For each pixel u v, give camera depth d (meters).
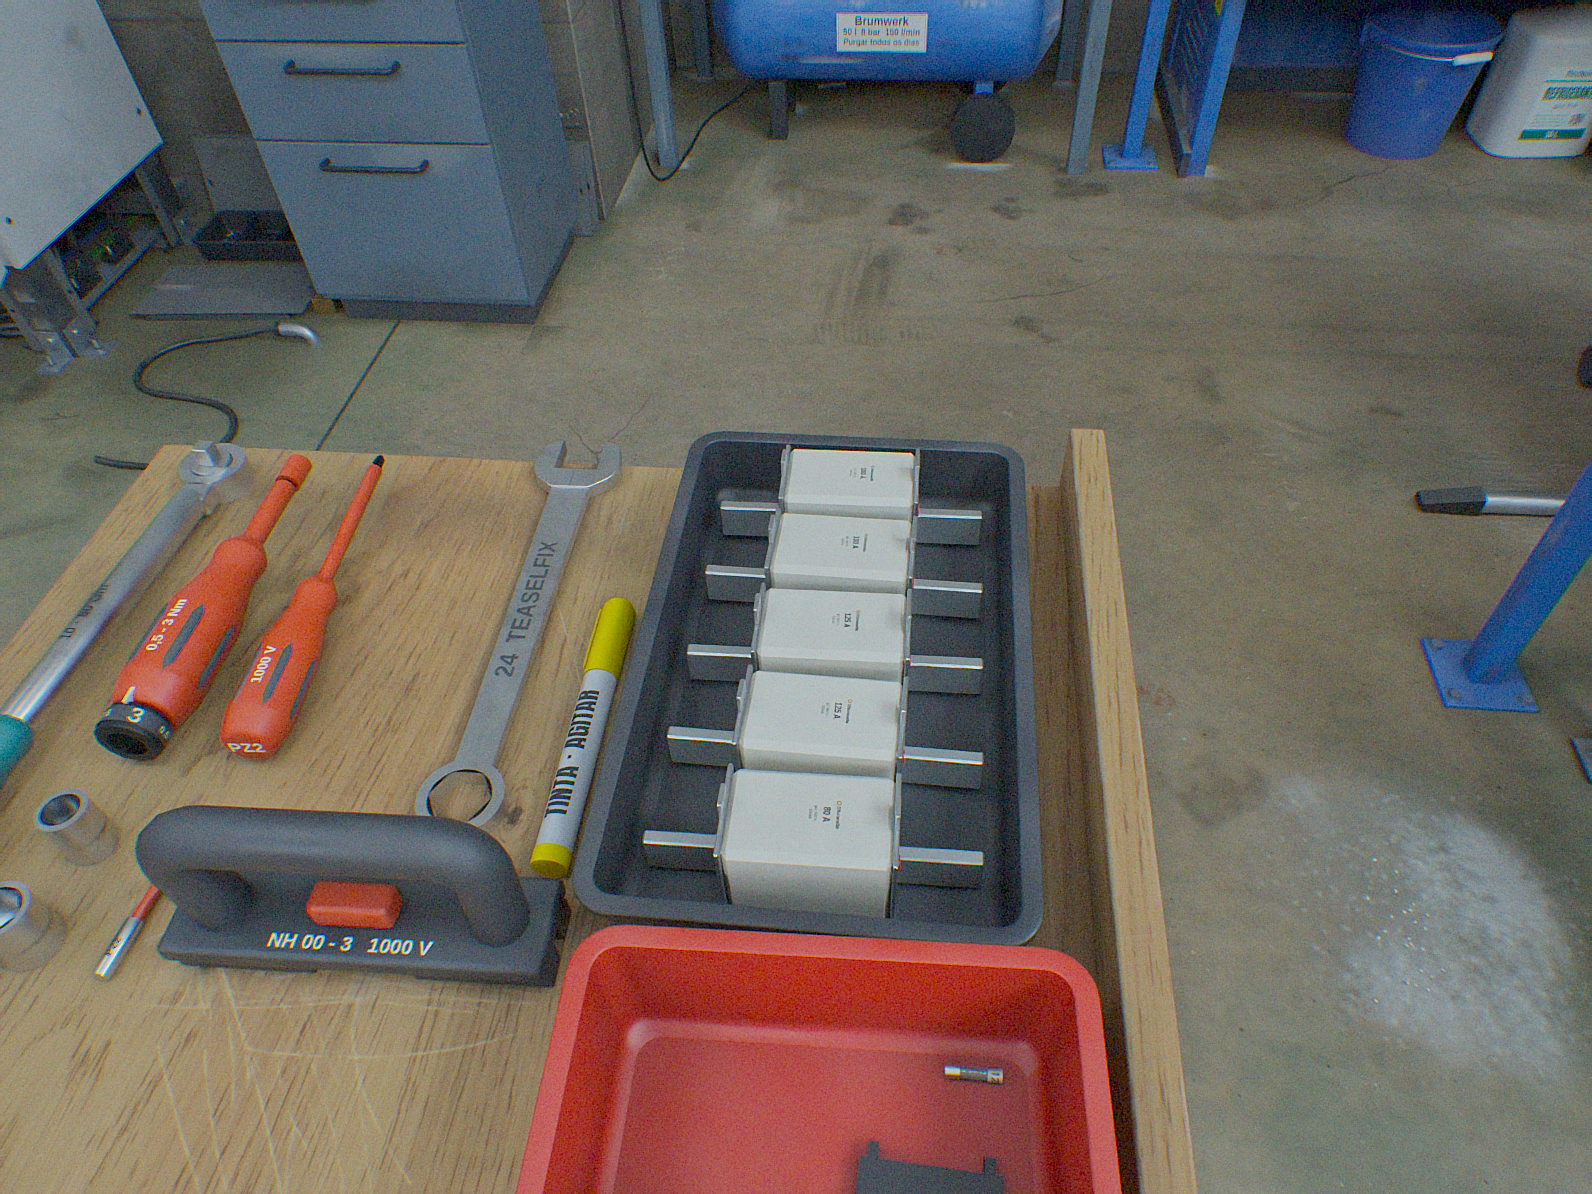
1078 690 0.497
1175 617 1.593
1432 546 1.674
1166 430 1.883
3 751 0.478
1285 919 1.272
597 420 1.952
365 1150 0.381
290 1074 0.400
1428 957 1.236
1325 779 1.399
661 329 2.142
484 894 0.378
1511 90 2.421
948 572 0.556
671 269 2.292
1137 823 0.414
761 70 2.552
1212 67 2.322
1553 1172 1.084
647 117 2.736
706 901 0.437
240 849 0.371
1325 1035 1.181
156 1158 0.382
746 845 0.402
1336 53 2.722
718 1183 0.367
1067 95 2.808
